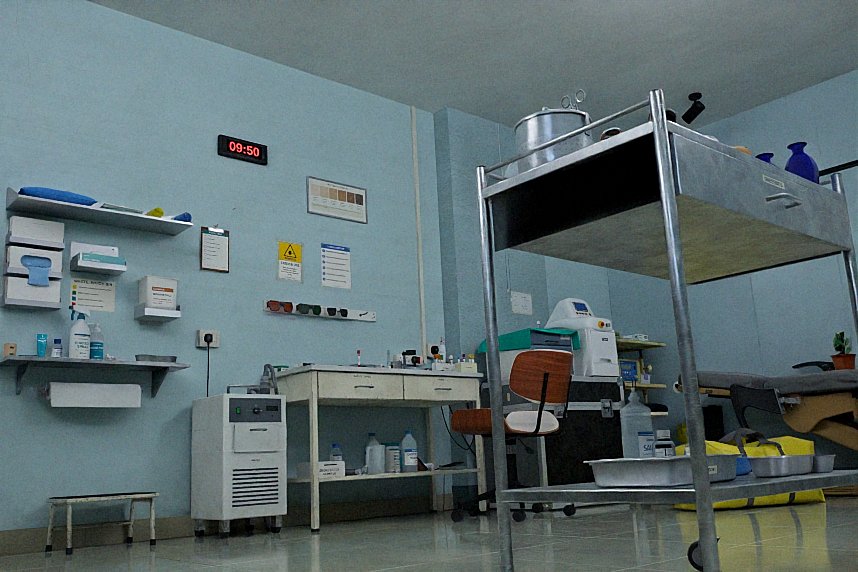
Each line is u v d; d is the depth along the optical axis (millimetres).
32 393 3565
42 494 3512
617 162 1448
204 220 4287
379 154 5207
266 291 4453
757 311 5589
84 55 4028
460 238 5334
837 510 3607
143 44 4254
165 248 4111
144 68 4231
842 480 1546
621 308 6465
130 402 3714
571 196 1522
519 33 4607
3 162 3675
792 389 4681
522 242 1607
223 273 4300
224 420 3711
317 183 4823
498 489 1553
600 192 1470
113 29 4159
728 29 4673
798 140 5495
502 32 4588
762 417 5482
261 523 4151
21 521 3438
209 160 4378
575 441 4694
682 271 1307
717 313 5819
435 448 5032
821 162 5359
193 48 4450
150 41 4285
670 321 6109
